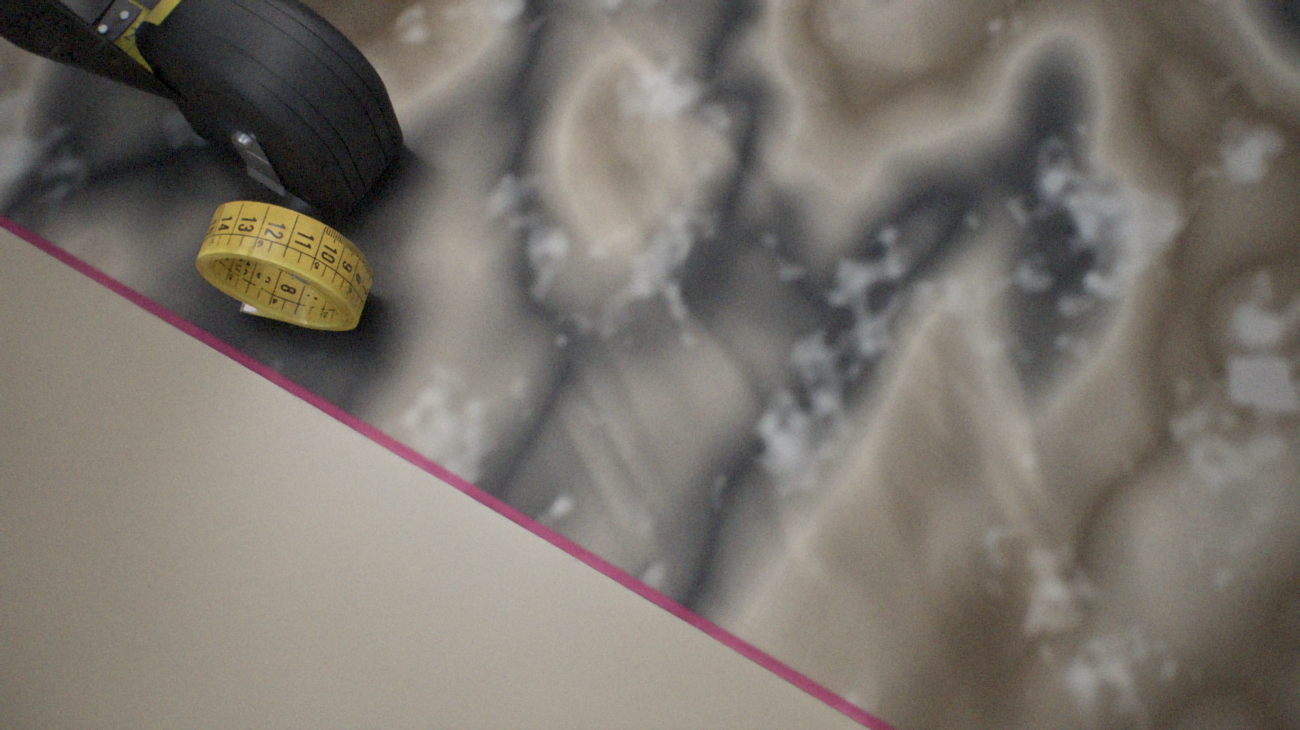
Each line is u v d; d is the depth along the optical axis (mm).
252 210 414
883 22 507
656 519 437
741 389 453
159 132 500
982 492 437
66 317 474
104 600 435
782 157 487
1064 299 461
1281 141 482
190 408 459
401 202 485
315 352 464
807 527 434
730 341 460
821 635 421
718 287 468
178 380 463
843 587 427
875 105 494
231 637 429
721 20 510
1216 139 483
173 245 482
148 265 479
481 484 444
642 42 508
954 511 435
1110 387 449
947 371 453
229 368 464
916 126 490
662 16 512
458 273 474
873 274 468
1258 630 417
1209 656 415
